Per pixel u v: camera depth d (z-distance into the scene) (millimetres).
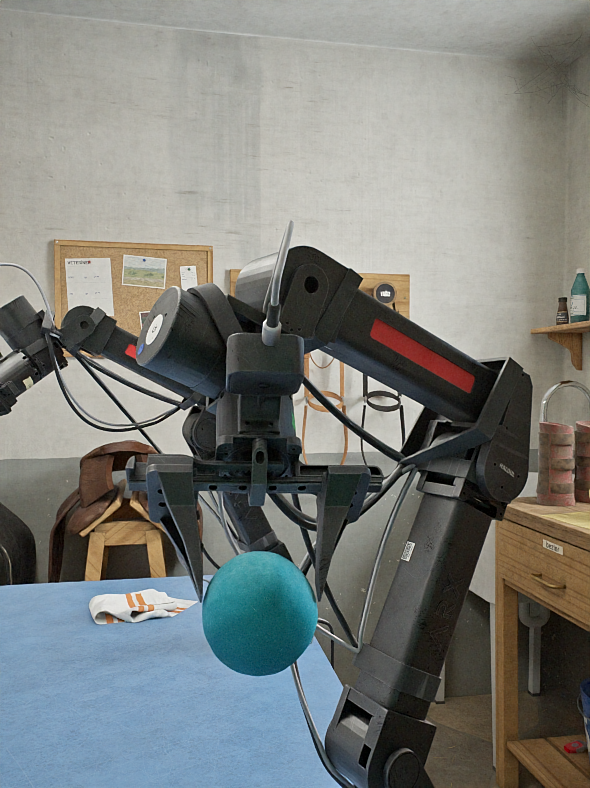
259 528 1176
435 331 2722
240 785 779
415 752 596
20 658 1137
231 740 875
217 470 472
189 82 2526
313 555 624
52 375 2462
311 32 2543
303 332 524
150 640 1211
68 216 2457
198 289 507
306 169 2613
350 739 598
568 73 2798
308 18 2448
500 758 2144
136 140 2494
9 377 1011
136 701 982
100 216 2477
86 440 2488
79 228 2465
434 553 622
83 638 1223
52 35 2436
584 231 2701
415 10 2399
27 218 2432
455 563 623
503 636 2118
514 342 2785
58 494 2474
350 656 2689
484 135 2740
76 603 1416
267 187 2587
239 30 2529
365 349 568
